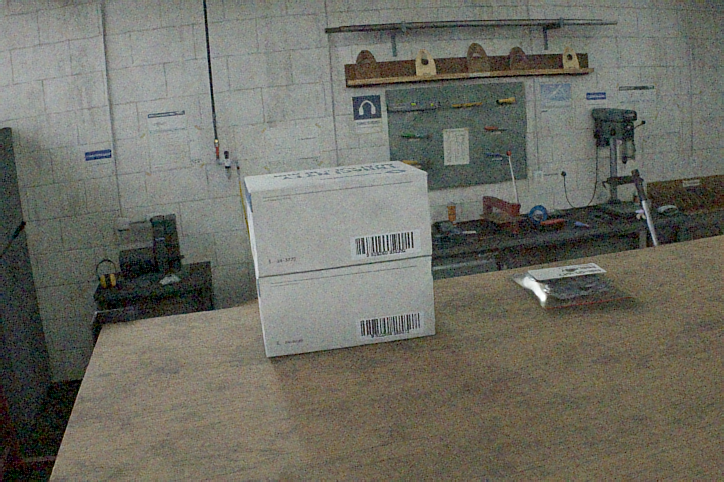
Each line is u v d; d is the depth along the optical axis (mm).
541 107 5522
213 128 5012
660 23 5616
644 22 5580
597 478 319
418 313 522
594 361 453
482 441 369
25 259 4691
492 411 401
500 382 439
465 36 5275
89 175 4878
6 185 4384
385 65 5150
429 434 382
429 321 525
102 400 449
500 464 344
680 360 437
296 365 492
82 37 4669
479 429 382
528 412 395
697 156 5954
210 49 4893
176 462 367
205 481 347
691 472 309
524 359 470
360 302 513
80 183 4874
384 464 355
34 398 4393
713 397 380
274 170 5170
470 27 5269
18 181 4764
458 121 5362
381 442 378
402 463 354
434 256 4741
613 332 499
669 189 5912
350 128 5229
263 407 430
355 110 5208
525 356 474
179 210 5075
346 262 505
